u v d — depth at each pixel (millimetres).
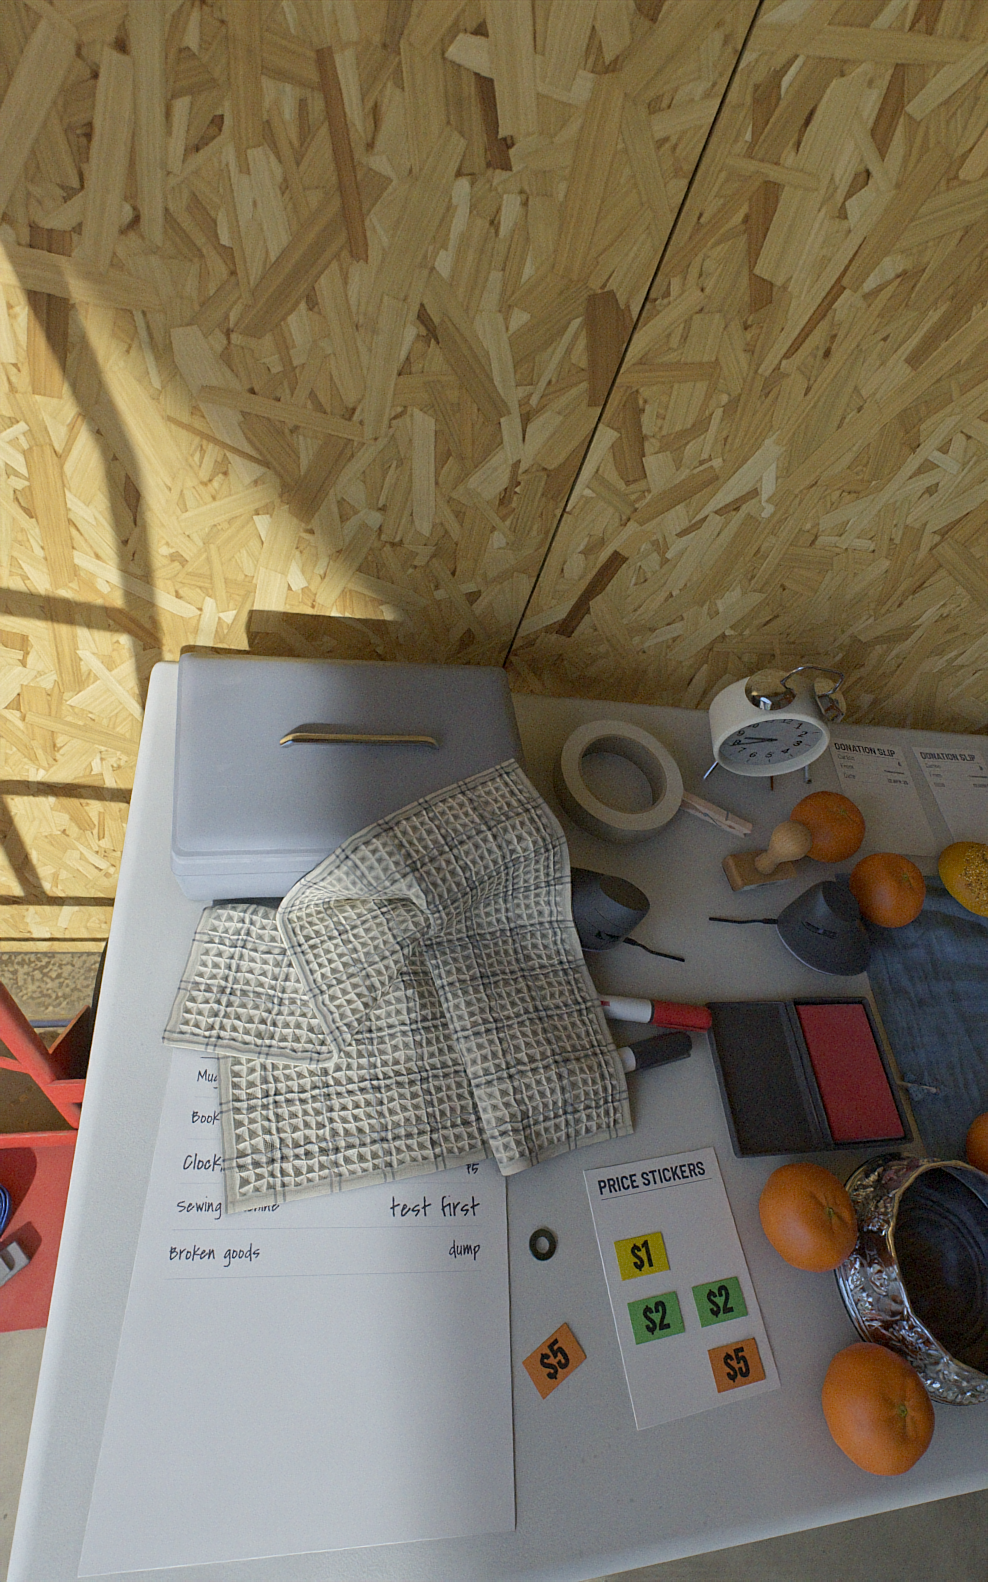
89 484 576
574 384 550
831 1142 594
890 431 607
